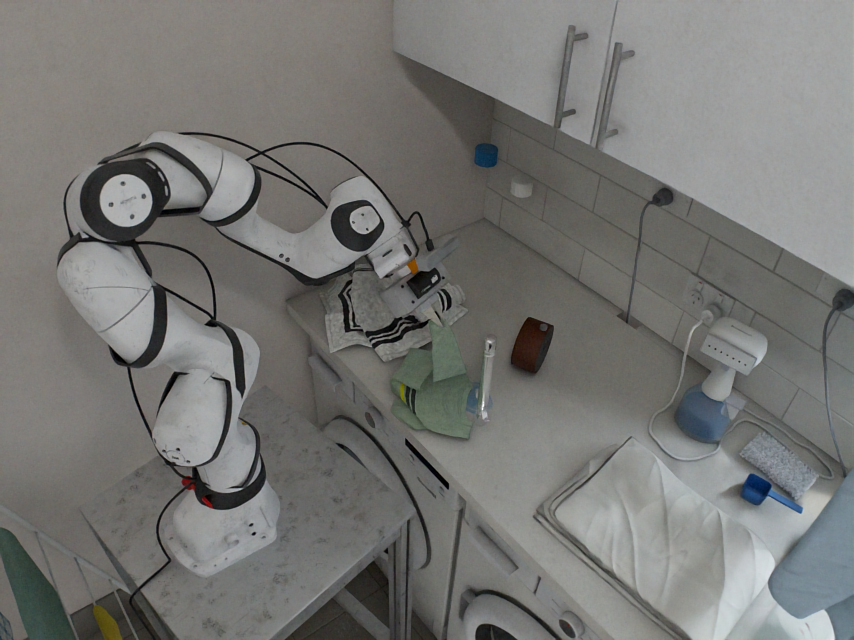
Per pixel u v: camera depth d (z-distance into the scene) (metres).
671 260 1.432
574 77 1.036
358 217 1.107
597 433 1.313
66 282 0.845
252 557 1.159
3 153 1.005
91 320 0.874
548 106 1.107
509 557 1.249
